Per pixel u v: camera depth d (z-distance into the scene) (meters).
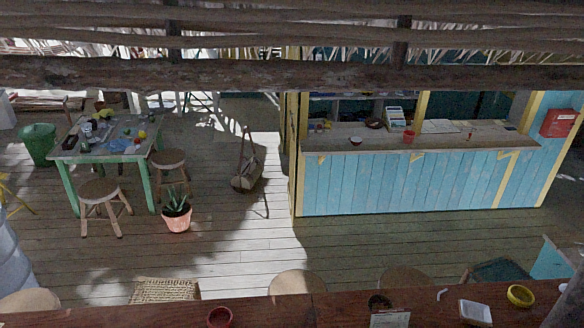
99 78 0.764
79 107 5.688
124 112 5.783
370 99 4.921
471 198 3.959
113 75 0.766
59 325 1.533
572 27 0.821
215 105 5.791
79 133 3.698
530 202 4.073
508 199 4.018
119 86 0.779
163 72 0.773
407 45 0.815
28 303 2.027
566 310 1.373
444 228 3.811
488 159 3.704
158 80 0.780
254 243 3.551
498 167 3.771
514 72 0.861
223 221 3.792
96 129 3.752
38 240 3.502
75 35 0.728
